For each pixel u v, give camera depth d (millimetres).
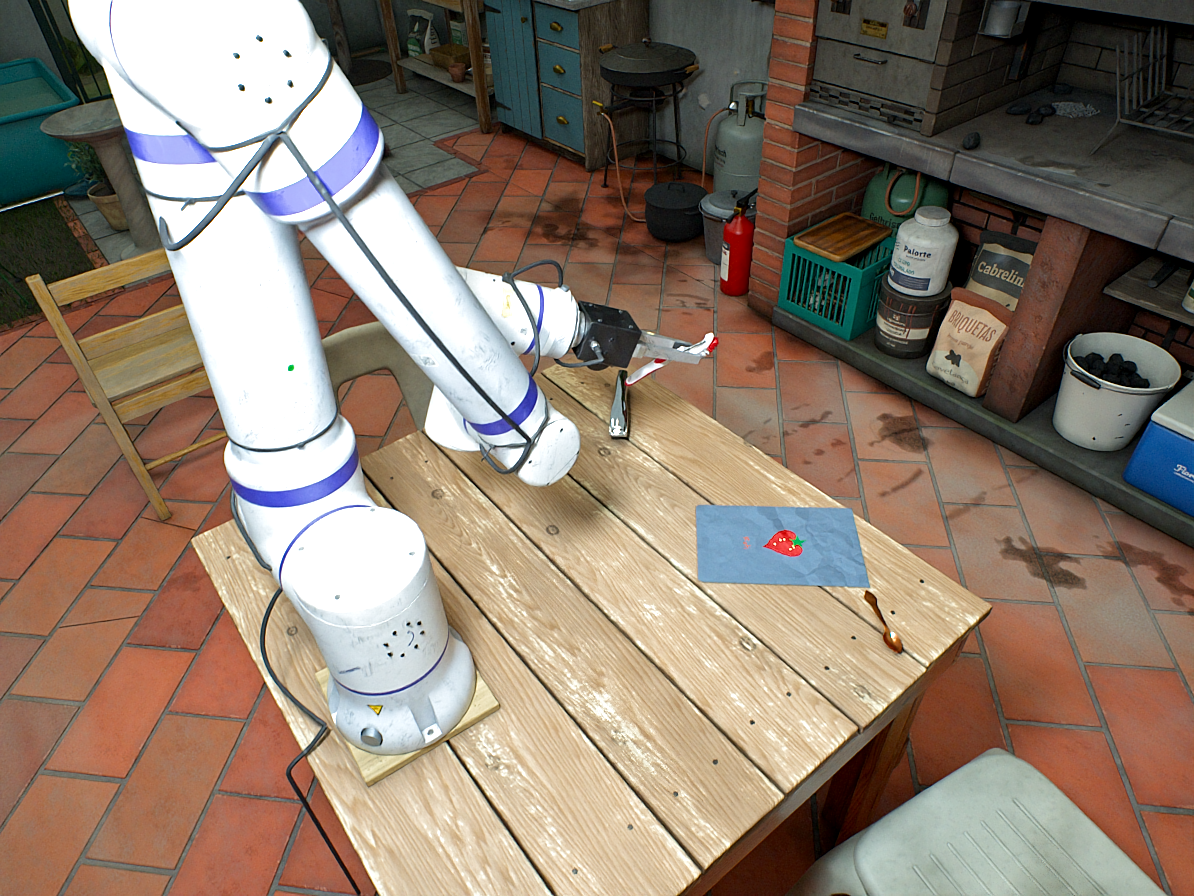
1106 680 1957
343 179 666
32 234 4267
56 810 1847
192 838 1785
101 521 2568
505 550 1315
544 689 1115
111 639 2211
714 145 4265
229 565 1321
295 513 975
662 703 1089
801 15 2545
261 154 618
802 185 2915
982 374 2584
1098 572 2207
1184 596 2131
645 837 956
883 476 2537
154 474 2729
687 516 1351
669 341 1239
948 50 2236
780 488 1390
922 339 2807
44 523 2574
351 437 1011
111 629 2237
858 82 2522
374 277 759
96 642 2205
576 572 1271
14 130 4461
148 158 727
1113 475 2374
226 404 899
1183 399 2230
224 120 600
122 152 3654
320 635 923
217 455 2788
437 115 5359
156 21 564
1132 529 2317
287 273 833
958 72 2311
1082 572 2210
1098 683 1952
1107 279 2423
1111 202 2019
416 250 765
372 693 978
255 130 611
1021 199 2196
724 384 2944
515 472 1033
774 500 1369
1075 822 1288
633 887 915
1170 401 2227
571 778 1016
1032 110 2505
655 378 2994
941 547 2308
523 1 4254
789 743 1036
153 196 753
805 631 1165
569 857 943
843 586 1223
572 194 4281
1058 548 2278
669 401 1591
